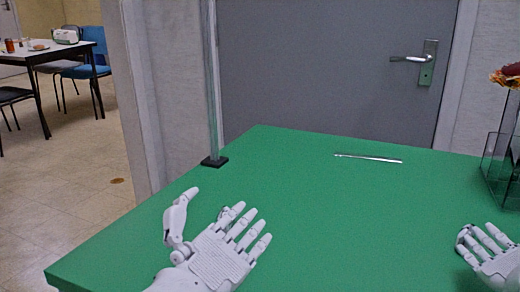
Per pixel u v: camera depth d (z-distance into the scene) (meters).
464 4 1.201
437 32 1.284
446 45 1.287
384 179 1.016
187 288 0.393
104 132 3.751
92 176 2.932
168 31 1.809
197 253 0.465
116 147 3.418
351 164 1.100
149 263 0.739
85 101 4.694
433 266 0.716
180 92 1.926
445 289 0.664
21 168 3.084
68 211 2.502
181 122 2.005
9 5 5.794
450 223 0.835
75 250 0.780
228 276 0.464
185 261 0.452
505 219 0.843
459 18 1.225
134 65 1.841
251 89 1.722
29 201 2.624
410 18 1.306
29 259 2.082
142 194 2.187
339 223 0.843
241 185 1.004
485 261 0.611
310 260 0.736
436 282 0.679
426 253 0.749
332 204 0.912
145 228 0.842
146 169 2.080
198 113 1.925
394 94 1.436
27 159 3.235
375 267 0.717
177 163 2.147
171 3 1.738
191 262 0.450
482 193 0.943
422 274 0.698
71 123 4.001
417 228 0.822
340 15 1.413
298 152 1.182
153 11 1.803
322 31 1.469
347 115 1.557
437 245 0.770
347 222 0.846
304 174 1.052
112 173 2.970
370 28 1.382
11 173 3.009
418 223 0.838
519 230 0.806
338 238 0.796
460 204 0.902
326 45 1.483
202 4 0.922
